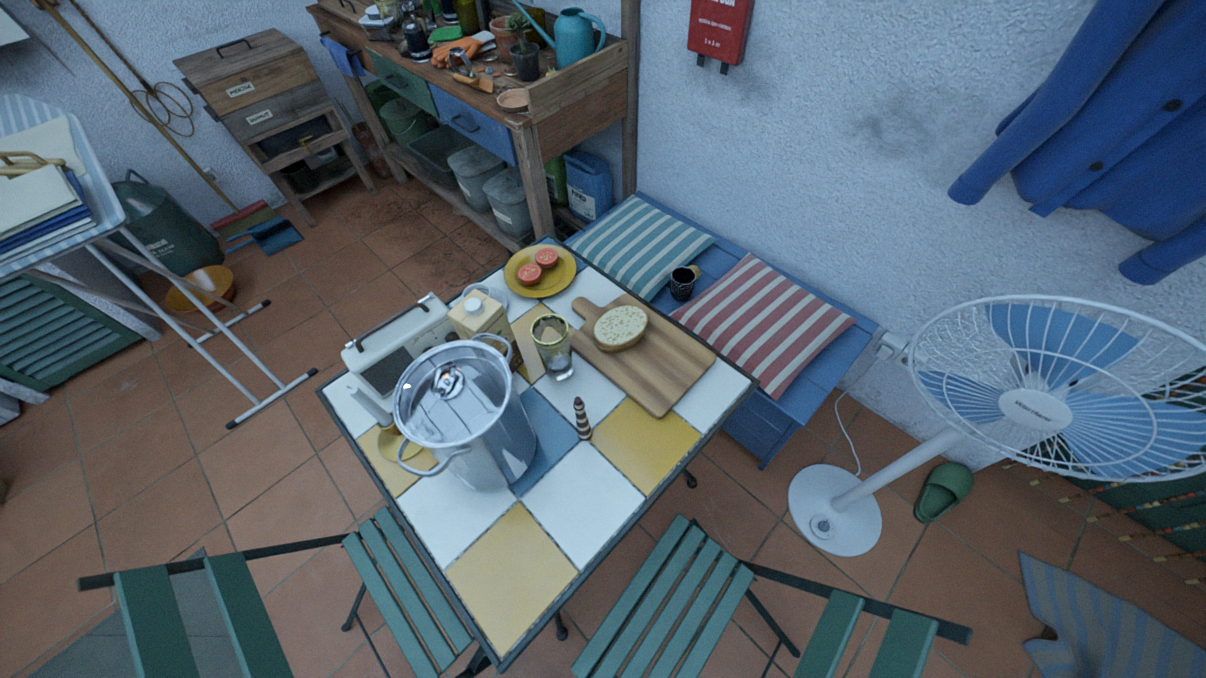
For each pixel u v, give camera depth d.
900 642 0.574
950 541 1.306
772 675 1.146
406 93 1.595
